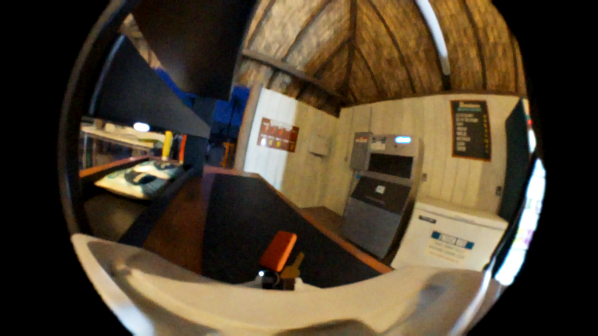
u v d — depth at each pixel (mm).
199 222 204
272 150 2247
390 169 1387
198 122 251
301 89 2910
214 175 565
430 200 1056
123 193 112
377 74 2154
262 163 2175
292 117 2380
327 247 226
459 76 926
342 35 1805
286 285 74
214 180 485
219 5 81
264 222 284
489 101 491
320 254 201
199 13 83
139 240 70
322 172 2879
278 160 2330
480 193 622
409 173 1161
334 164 3001
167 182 245
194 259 115
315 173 2779
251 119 1884
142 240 77
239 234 212
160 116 83
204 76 278
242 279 115
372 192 1383
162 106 82
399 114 1844
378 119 2200
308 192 2734
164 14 55
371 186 1444
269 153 2225
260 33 1647
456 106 987
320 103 3380
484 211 459
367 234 1266
